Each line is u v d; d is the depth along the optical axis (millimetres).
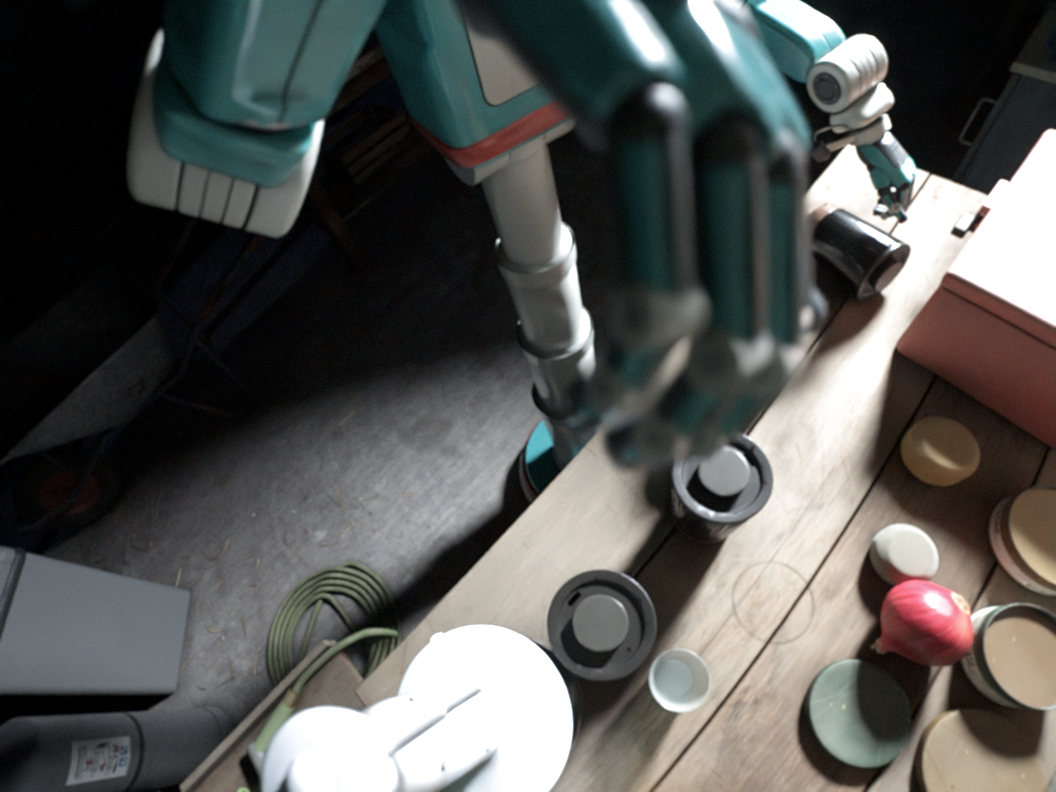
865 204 643
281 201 208
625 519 511
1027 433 449
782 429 518
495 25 61
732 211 60
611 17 51
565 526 522
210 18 114
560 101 59
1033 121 900
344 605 1432
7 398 1509
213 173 187
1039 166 447
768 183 66
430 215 2249
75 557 1759
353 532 1545
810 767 368
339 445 1723
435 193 2329
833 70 414
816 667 404
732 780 377
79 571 1175
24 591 1021
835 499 470
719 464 388
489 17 62
